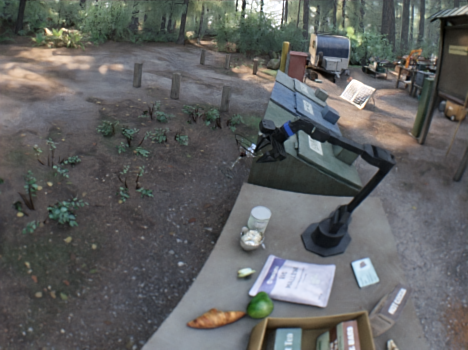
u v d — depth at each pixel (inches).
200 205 61.95
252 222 22.43
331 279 9.69
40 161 61.91
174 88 176.02
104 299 15.53
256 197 31.30
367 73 334.16
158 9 510.96
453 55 77.23
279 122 51.03
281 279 11.65
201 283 12.60
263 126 25.01
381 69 296.86
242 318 6.40
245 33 528.06
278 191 32.78
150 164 84.32
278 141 25.69
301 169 36.38
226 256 17.66
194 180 77.14
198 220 53.98
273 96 68.61
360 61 425.51
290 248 18.13
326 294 7.30
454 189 31.60
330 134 22.79
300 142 42.76
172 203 61.38
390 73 333.60
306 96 86.14
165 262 34.10
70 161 69.85
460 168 37.50
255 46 548.69
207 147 106.29
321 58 300.29
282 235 21.20
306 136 47.08
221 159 95.61
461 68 67.08
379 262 9.27
